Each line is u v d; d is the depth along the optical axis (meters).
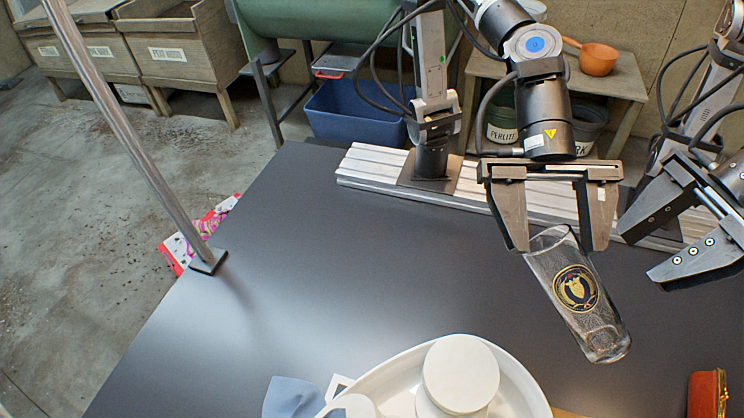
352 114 2.382
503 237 0.377
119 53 2.281
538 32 0.386
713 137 0.535
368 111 2.323
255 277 0.719
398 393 0.545
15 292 1.641
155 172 0.570
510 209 0.362
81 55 0.414
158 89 2.451
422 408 0.492
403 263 0.717
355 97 2.289
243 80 2.895
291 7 1.550
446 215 0.792
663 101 1.894
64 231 1.909
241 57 2.314
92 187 2.148
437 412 0.487
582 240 0.369
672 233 0.658
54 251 1.813
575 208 0.727
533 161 0.371
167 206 0.614
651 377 0.531
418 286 0.680
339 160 0.942
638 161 1.956
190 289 0.710
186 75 2.217
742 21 0.368
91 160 2.344
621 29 1.732
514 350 0.587
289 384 0.575
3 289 1.656
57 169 2.316
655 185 0.337
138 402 0.564
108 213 1.979
